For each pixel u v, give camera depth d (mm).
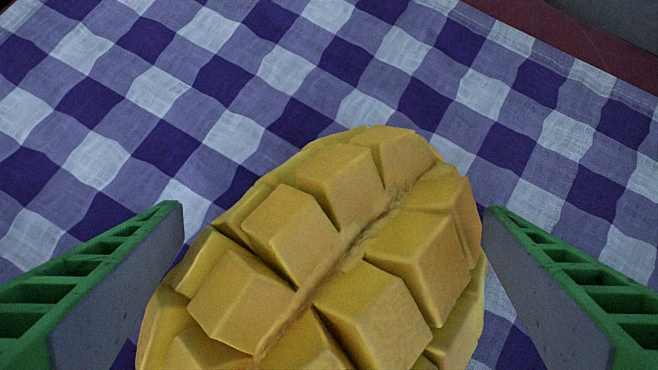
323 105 192
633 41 295
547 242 121
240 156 182
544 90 201
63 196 172
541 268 106
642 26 285
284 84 194
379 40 205
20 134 179
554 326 98
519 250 117
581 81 204
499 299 169
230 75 194
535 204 183
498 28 211
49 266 101
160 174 177
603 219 183
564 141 193
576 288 95
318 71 197
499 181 185
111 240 115
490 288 170
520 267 116
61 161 176
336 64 199
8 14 197
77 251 109
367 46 203
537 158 190
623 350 77
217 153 182
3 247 164
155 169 177
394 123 191
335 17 207
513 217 135
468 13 213
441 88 198
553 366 98
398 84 197
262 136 185
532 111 197
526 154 190
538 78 203
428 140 189
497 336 165
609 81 205
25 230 167
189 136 183
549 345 100
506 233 126
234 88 192
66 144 179
